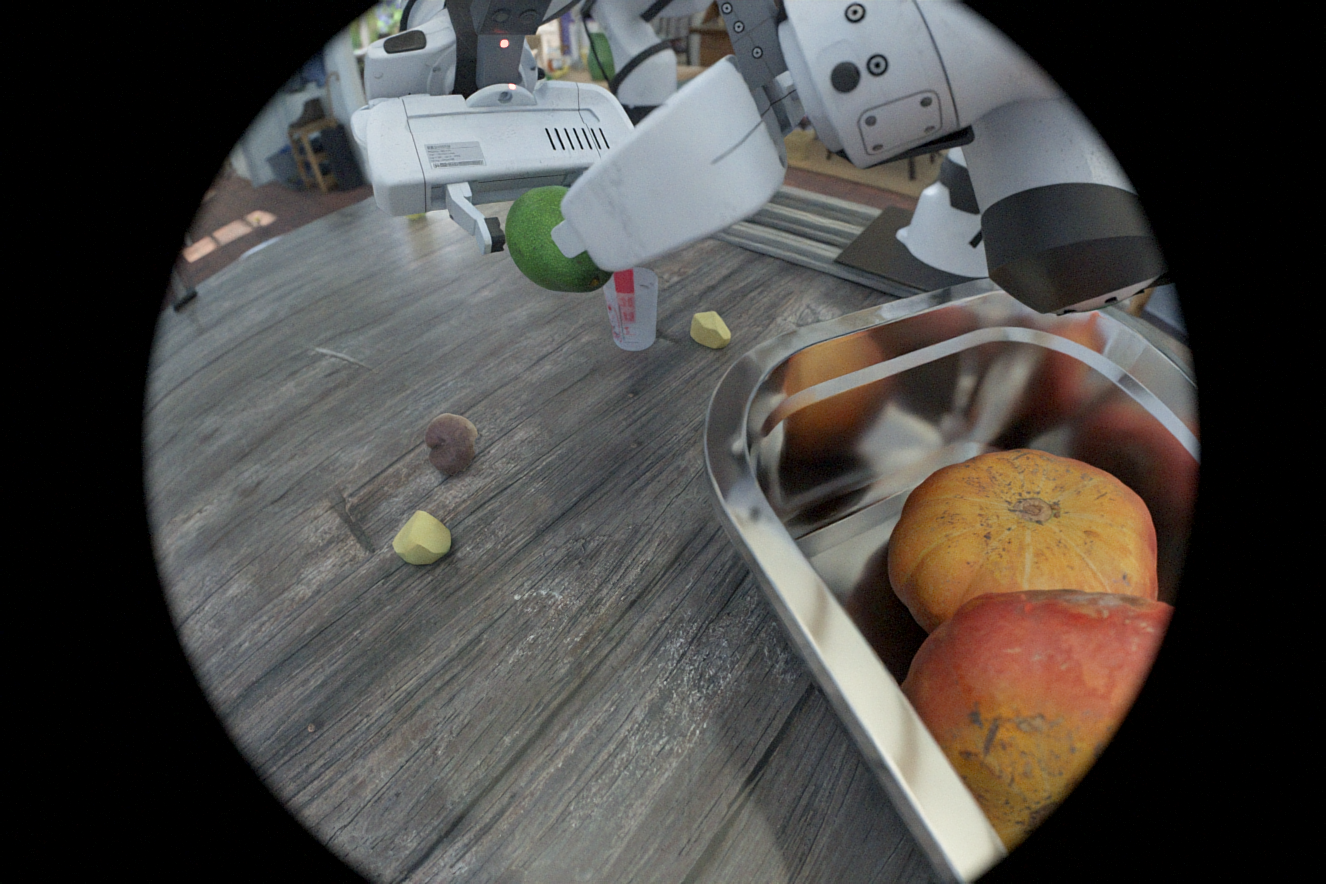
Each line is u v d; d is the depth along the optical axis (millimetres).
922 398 365
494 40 265
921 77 149
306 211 2996
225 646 315
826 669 157
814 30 153
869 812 256
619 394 514
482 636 334
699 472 438
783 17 177
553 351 568
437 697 303
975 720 167
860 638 163
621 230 177
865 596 350
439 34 273
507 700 304
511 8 239
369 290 688
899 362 329
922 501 322
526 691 308
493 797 263
